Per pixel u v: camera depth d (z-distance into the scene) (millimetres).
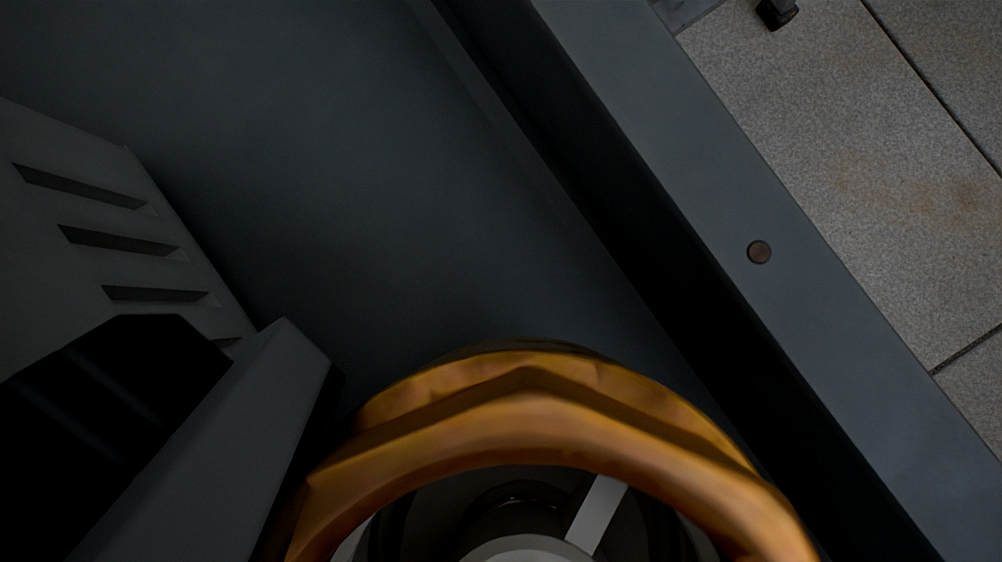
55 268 71
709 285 79
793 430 87
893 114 947
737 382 98
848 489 82
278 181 118
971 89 951
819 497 98
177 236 104
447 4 116
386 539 67
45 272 69
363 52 120
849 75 951
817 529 111
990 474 71
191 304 101
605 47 75
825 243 73
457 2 107
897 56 954
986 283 927
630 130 74
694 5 725
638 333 117
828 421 72
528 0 75
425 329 116
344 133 119
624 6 75
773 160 938
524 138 118
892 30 958
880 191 937
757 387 89
